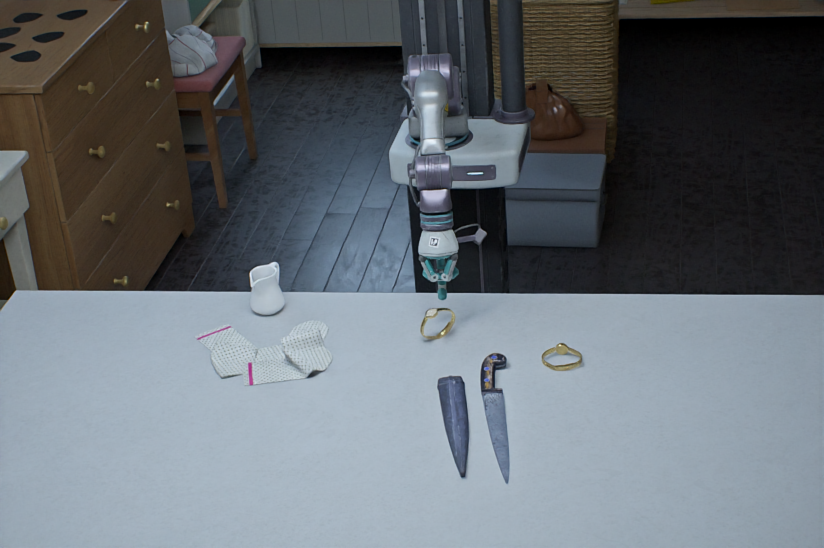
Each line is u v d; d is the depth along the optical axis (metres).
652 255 4.520
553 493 2.342
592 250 4.575
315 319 2.873
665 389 2.577
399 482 2.395
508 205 4.569
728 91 5.608
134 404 2.653
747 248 4.516
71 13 4.139
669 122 5.393
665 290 4.328
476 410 2.560
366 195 5.032
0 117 3.740
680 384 2.587
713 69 5.814
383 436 2.511
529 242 4.617
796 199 4.781
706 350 2.677
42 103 3.704
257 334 2.838
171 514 2.363
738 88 5.626
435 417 2.550
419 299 2.913
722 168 5.022
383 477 2.410
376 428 2.534
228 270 4.628
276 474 2.437
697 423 2.481
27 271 3.721
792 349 2.660
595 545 2.224
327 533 2.293
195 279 4.591
